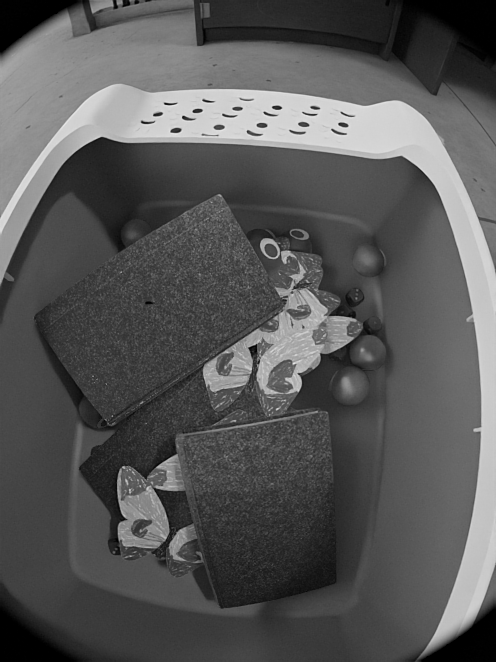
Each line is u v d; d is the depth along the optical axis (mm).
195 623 231
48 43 876
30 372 252
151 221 421
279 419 264
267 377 303
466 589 107
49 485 265
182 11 863
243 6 533
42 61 752
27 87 654
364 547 285
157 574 275
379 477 309
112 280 256
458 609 103
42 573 215
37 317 241
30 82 670
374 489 308
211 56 625
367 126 249
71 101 570
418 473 243
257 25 598
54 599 198
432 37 476
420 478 238
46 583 210
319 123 253
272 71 587
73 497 300
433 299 265
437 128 535
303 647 193
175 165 370
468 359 207
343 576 274
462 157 503
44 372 273
